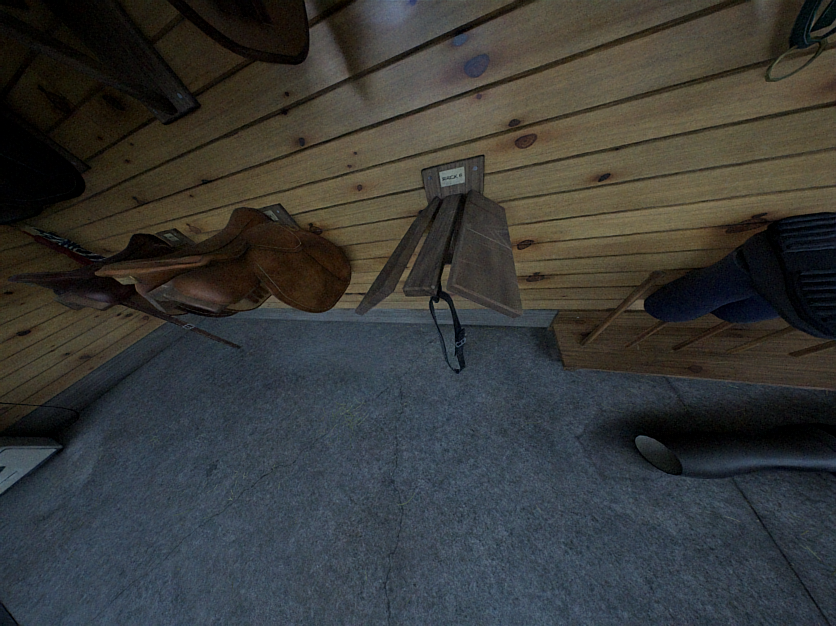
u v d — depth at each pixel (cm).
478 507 63.3
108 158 68.3
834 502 50.0
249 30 25.3
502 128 43.5
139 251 83.6
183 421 114.5
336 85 42.9
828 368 63.0
